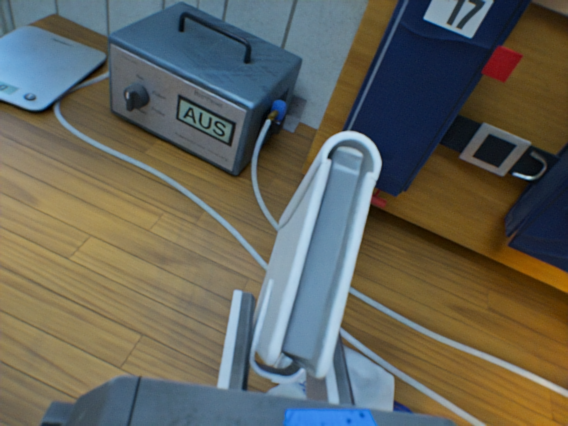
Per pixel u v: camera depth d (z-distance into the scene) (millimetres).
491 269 727
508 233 552
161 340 500
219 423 104
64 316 489
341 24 729
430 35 427
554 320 686
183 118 662
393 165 537
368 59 533
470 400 552
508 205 597
